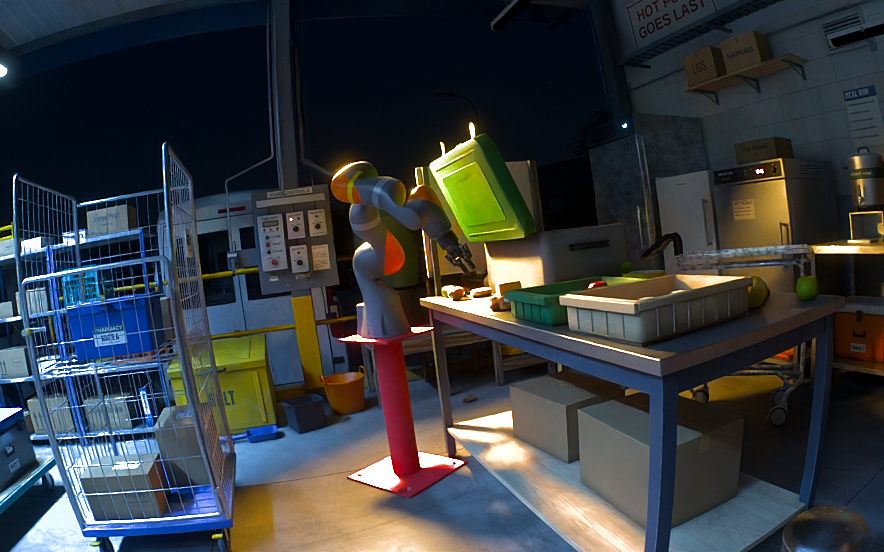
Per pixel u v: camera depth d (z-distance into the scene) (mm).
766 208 2726
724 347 976
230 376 3253
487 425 2581
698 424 1429
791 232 2563
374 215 2256
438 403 3666
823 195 2694
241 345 3555
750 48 3016
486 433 2469
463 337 3828
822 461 1708
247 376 3289
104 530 1492
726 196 3055
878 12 1956
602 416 1669
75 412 2927
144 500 1635
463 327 2155
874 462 1504
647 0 4313
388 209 1991
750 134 3492
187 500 1832
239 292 4693
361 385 3649
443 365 2607
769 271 2774
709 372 1016
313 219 3910
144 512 1632
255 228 3834
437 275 2629
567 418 1967
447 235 1964
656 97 4517
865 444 1682
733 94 3564
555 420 2036
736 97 3540
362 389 3665
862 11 2087
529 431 2239
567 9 5279
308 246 3965
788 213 2557
